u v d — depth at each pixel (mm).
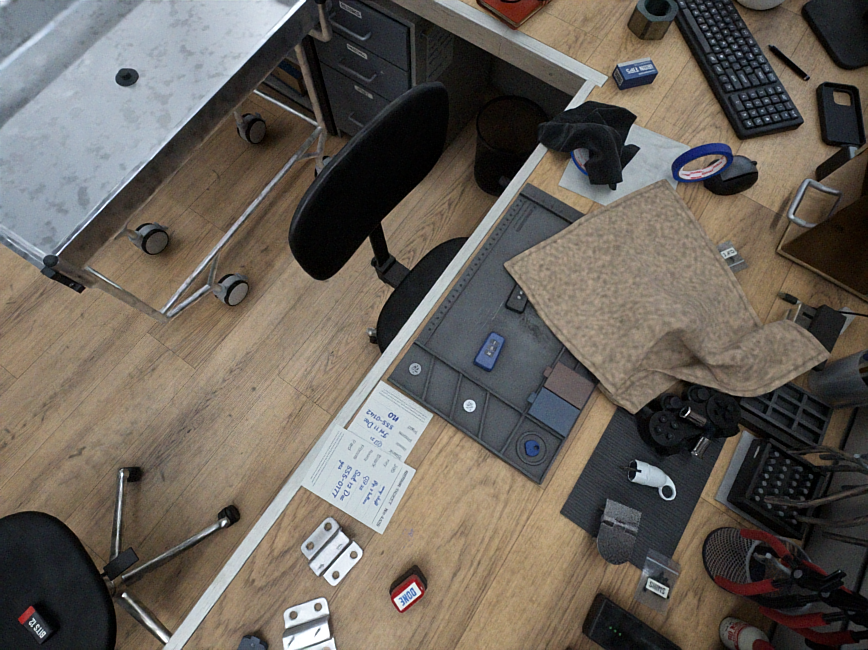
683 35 997
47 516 948
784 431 718
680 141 911
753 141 914
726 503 692
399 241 1744
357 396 740
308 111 1934
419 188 1821
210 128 1029
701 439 675
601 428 730
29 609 873
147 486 1453
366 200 860
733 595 658
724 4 1003
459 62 1516
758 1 999
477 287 801
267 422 1522
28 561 918
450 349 765
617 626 617
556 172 884
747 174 843
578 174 881
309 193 708
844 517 643
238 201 1789
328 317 1643
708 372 732
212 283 1483
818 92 945
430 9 1050
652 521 685
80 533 1407
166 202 1783
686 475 706
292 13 1052
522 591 655
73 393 1543
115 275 1682
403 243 1742
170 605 1350
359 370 1583
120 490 1349
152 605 1349
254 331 1622
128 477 1401
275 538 672
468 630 639
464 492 696
